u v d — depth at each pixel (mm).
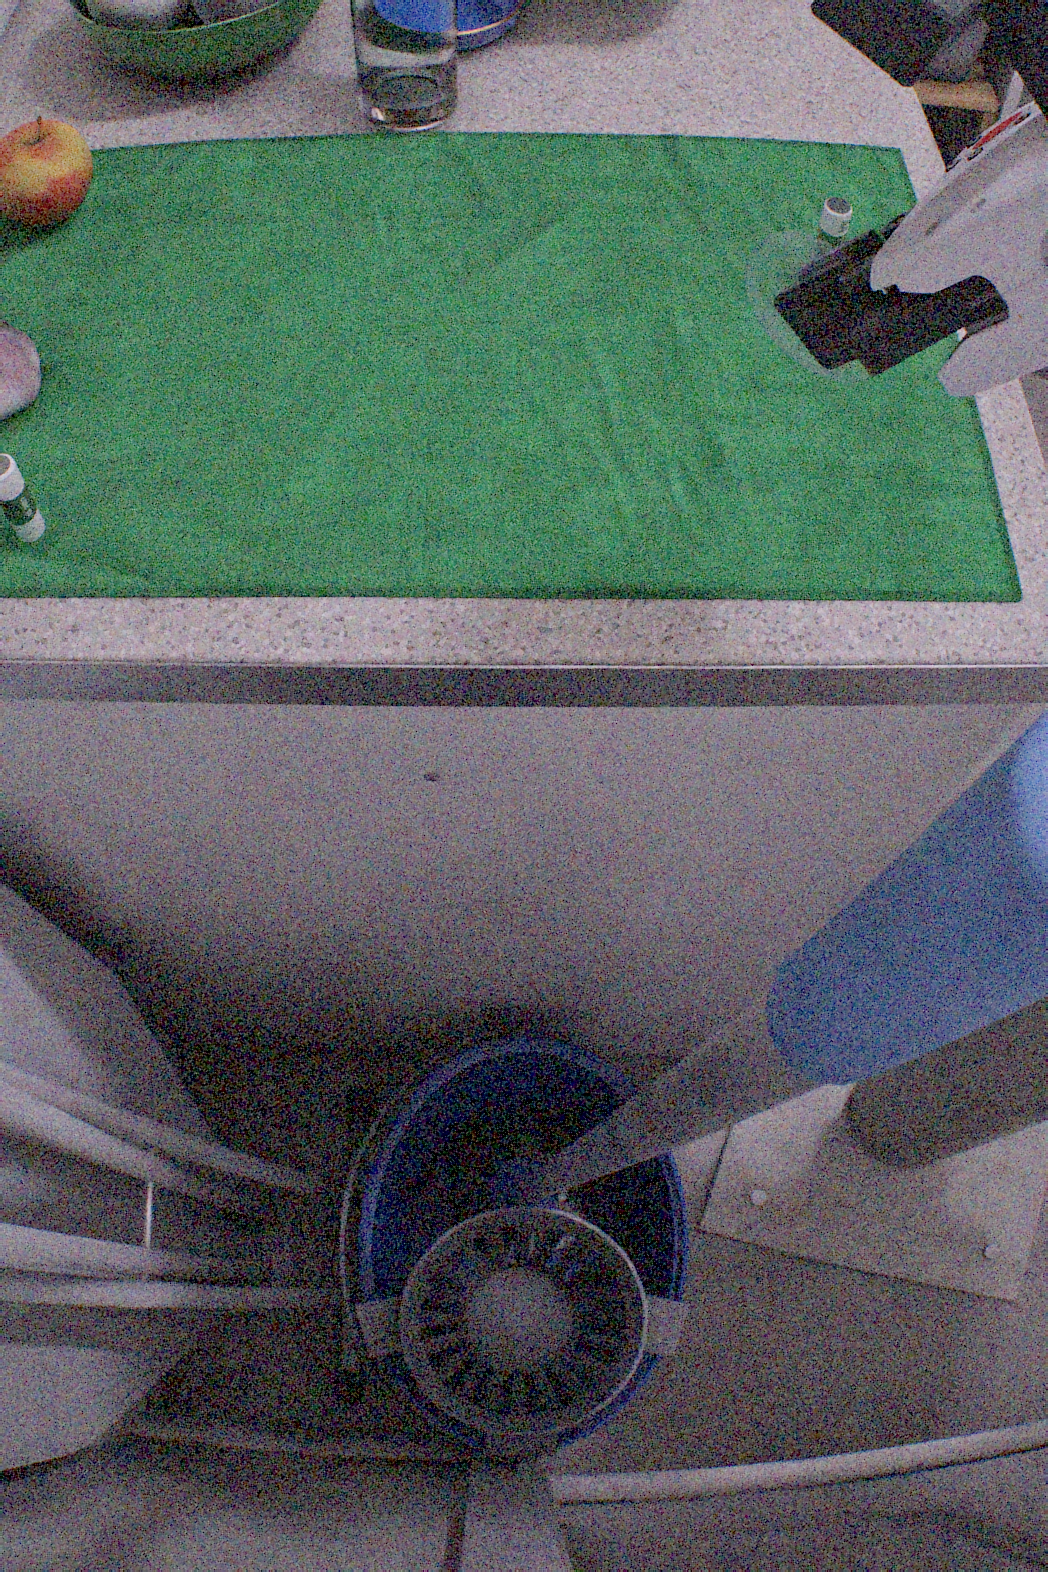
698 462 563
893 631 519
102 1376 778
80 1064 823
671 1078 311
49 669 529
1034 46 269
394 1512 740
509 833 690
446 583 535
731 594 528
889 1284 1145
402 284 624
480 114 696
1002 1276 1125
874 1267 1145
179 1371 1124
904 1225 1166
